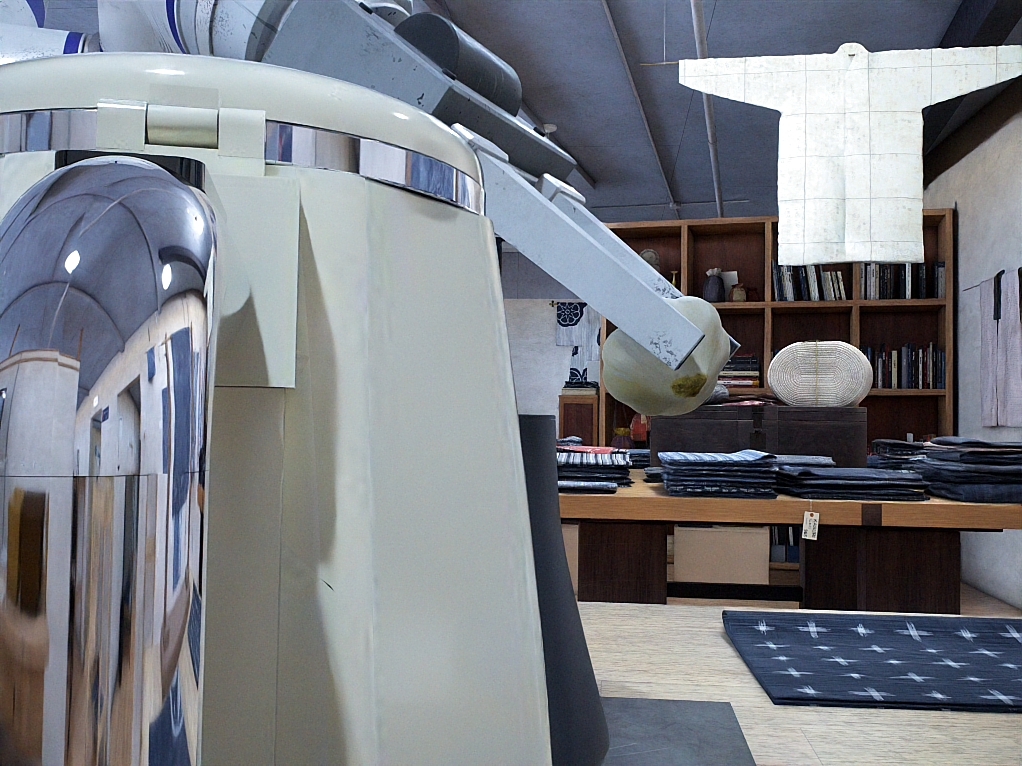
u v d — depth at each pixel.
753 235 6.881
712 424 2.970
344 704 0.146
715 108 5.872
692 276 6.945
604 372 0.364
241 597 0.135
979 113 5.824
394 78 0.359
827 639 0.769
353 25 0.368
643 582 2.570
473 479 0.178
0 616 0.076
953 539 2.495
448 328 0.177
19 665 0.076
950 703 0.607
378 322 0.161
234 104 0.155
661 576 2.566
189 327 0.087
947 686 0.640
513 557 0.185
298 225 0.143
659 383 0.349
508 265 10.371
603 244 0.407
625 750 0.517
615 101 5.771
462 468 0.175
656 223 6.694
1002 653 0.735
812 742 0.542
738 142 6.582
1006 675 0.671
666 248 7.056
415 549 0.162
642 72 5.281
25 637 0.076
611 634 0.805
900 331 6.577
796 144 4.034
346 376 0.154
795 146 4.036
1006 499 2.214
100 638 0.077
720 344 0.356
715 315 0.355
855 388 3.002
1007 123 5.407
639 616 0.880
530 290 10.337
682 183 7.748
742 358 6.518
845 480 2.253
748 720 0.580
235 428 0.138
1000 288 5.324
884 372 6.258
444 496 0.170
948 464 2.303
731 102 5.757
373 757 0.148
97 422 0.078
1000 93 5.510
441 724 0.162
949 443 2.462
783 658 0.709
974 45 4.191
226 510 0.136
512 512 0.187
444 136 0.182
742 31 4.704
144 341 0.082
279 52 0.384
